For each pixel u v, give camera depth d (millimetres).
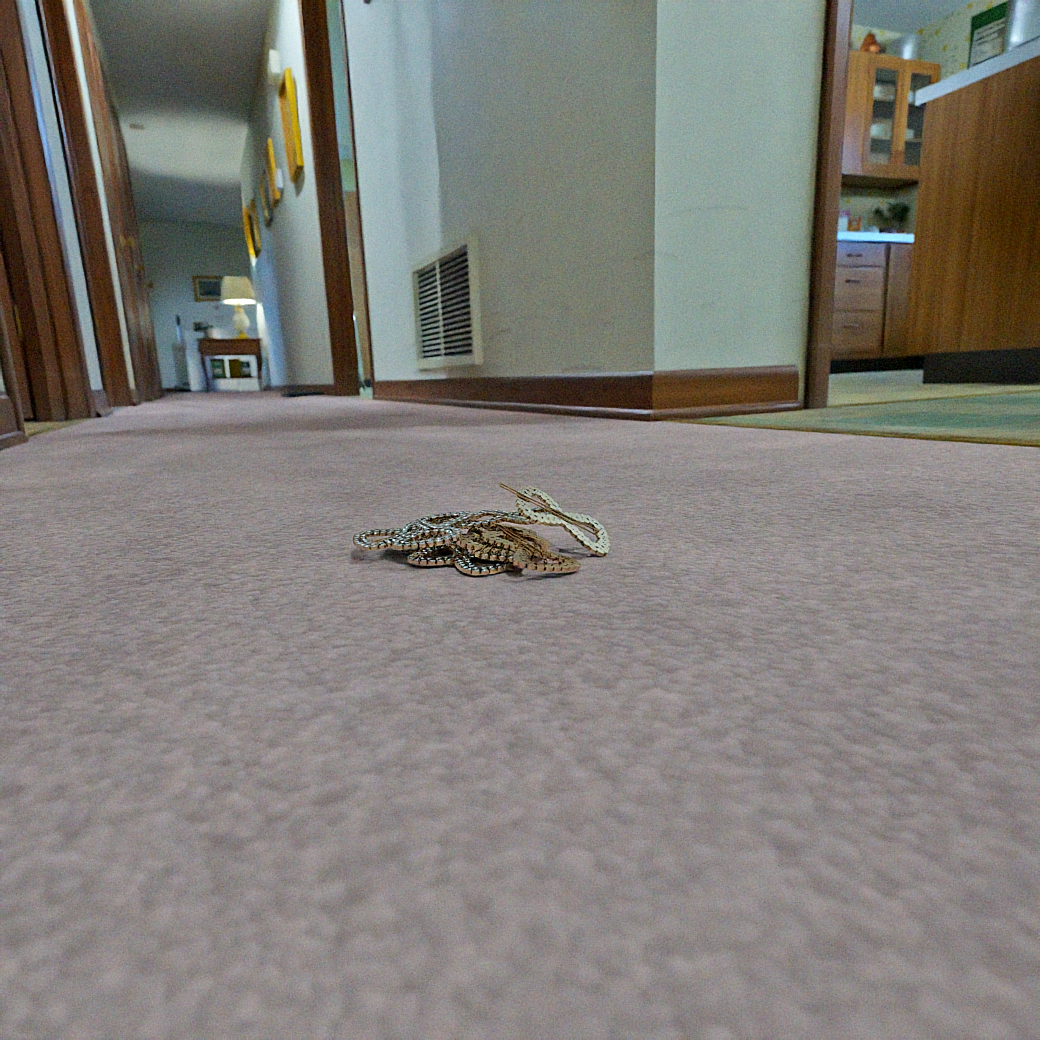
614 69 1244
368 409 2192
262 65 5314
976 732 171
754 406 1301
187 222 10640
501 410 1814
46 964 114
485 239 1849
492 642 238
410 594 294
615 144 1264
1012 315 2135
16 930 121
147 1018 103
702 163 1201
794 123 1261
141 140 7113
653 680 204
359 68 2805
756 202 1257
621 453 769
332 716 190
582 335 1443
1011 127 2093
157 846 140
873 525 387
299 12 3720
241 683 213
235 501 547
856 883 123
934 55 5325
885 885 123
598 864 129
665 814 143
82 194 3156
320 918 120
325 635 250
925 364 2395
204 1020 102
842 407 1388
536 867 129
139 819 149
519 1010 101
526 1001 103
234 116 6528
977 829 137
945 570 301
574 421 1305
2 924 123
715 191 1220
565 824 141
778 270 1300
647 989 104
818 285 1325
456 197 2006
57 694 212
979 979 105
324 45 3772
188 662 231
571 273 1456
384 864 132
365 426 1385
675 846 134
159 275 10619
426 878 128
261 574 334
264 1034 100
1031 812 141
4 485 688
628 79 1209
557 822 142
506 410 1784
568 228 1448
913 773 155
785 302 1318
